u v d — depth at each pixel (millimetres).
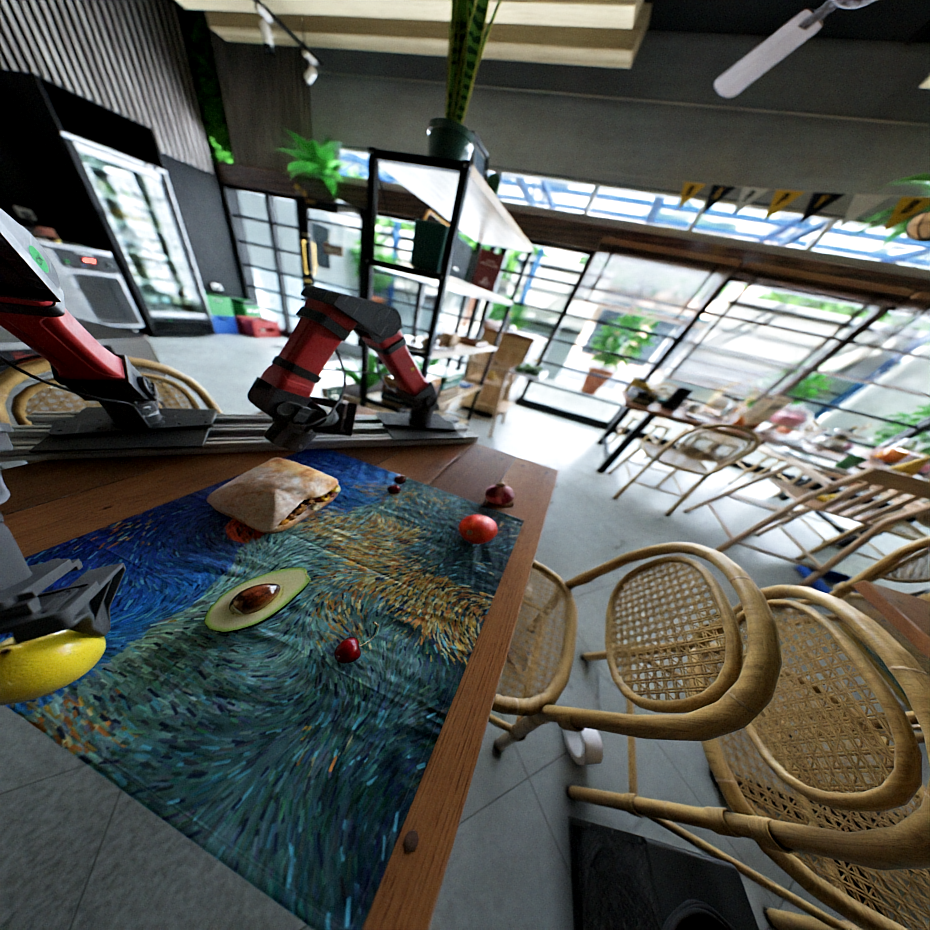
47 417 508
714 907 436
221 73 2682
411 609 361
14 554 191
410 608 361
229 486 428
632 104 2004
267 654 289
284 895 181
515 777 690
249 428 611
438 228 991
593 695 883
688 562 506
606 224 2406
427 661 313
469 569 434
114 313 2779
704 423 1845
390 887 191
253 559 376
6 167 2222
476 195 963
